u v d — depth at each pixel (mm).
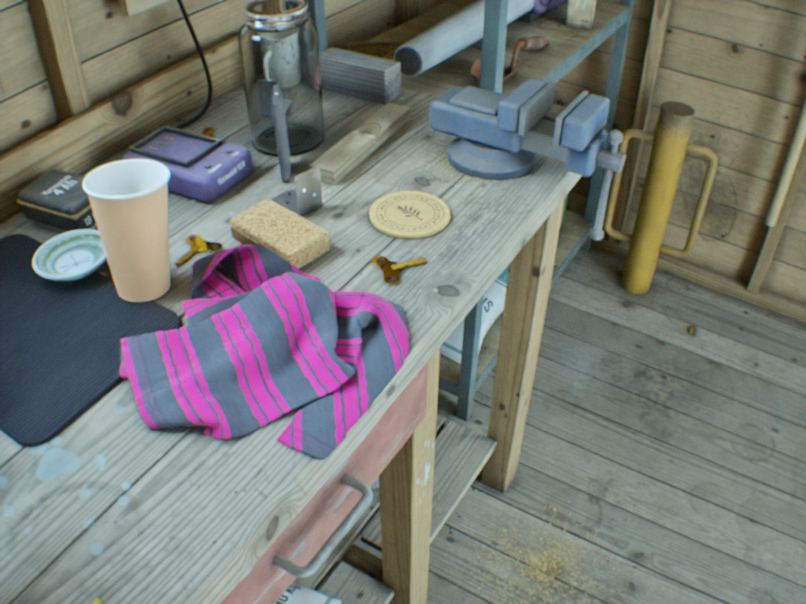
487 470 1588
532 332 1274
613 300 2115
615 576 1441
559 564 1468
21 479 595
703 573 1434
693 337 1991
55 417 644
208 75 1094
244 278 788
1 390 669
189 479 601
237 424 638
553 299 2121
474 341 1587
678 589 1409
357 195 937
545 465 1667
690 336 1994
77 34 964
